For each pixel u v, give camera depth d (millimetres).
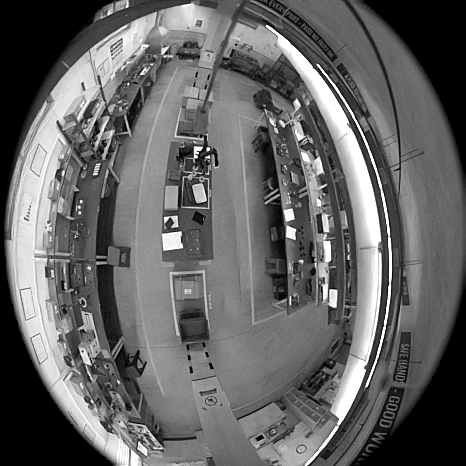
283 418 1920
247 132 3704
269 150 3837
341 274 1820
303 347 3541
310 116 2219
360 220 1112
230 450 323
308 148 2919
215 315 2619
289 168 3103
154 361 1873
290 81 4609
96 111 925
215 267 2779
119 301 1828
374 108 1389
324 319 4162
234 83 3961
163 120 2657
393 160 1822
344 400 686
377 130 2638
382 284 720
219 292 2733
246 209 3277
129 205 2179
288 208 2855
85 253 1156
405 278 1872
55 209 580
